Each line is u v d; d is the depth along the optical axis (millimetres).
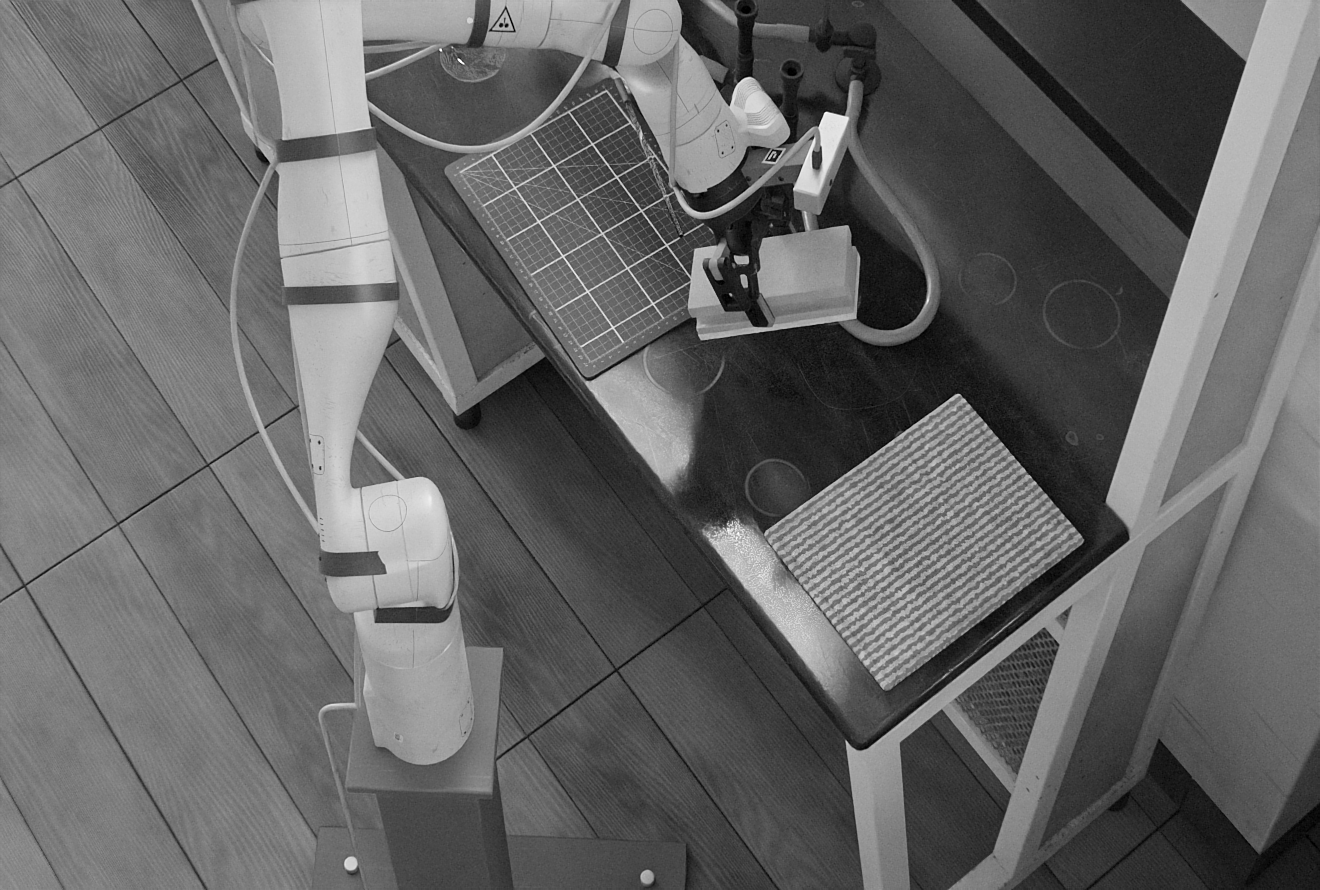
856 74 2373
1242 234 1838
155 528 3118
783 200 2146
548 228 2346
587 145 2402
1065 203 2360
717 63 2409
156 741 2953
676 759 2932
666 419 2227
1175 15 2032
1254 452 2253
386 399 3224
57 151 3464
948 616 2107
